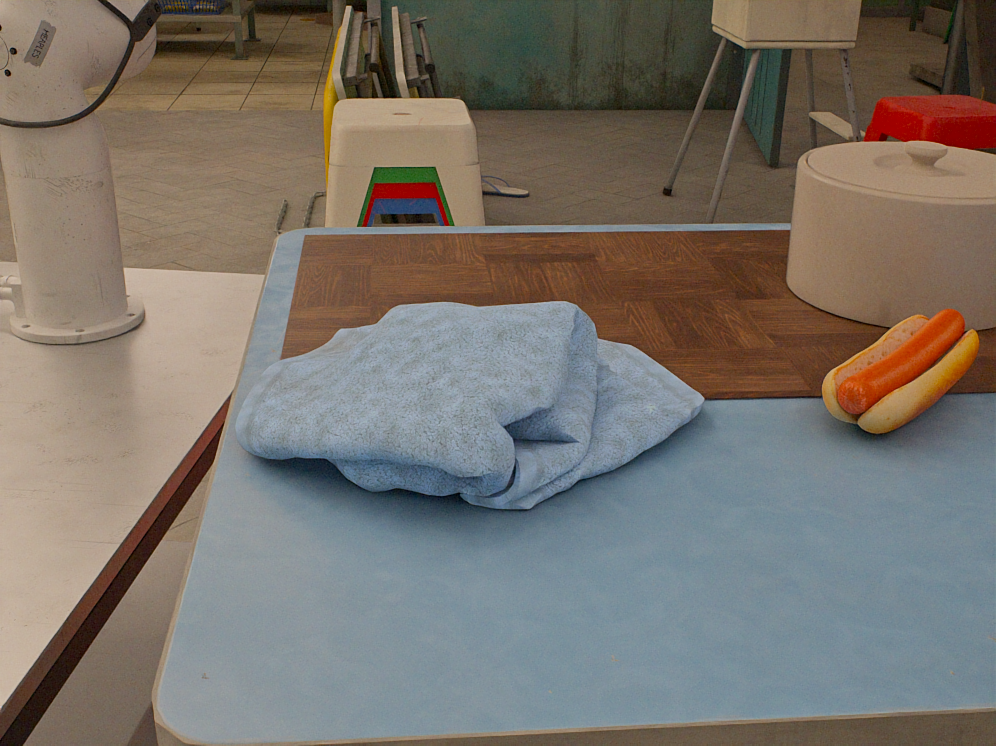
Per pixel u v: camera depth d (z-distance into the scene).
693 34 4.994
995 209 0.723
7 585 0.739
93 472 0.874
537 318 0.589
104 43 1.049
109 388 1.009
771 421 0.638
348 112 2.289
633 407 0.601
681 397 0.641
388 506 0.548
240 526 0.530
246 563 0.503
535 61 4.979
